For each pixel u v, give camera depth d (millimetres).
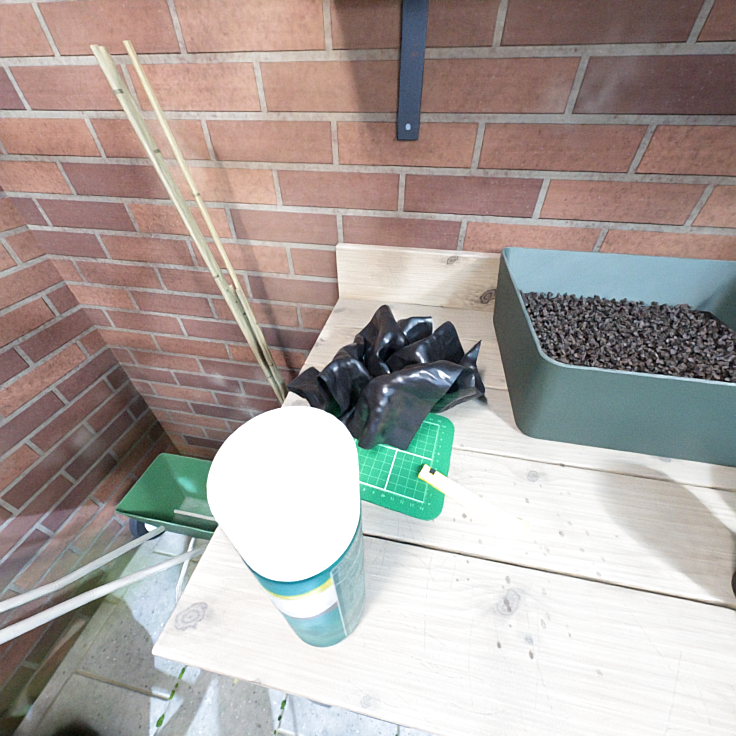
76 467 835
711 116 387
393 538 284
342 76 427
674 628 233
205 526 1035
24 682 767
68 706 790
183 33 430
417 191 498
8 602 517
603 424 319
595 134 417
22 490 722
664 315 454
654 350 397
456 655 222
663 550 273
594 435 335
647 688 209
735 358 383
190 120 494
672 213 456
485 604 244
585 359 394
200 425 1060
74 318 789
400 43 397
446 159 465
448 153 460
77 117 522
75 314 790
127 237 649
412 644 226
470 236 526
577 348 397
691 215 453
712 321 444
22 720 772
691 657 221
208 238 617
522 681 212
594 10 352
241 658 220
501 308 472
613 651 223
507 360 423
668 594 254
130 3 420
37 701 797
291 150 495
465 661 219
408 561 267
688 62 364
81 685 819
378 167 487
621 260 476
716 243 469
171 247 645
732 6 334
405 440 337
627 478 325
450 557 269
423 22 378
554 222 491
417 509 297
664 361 379
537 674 214
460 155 459
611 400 293
